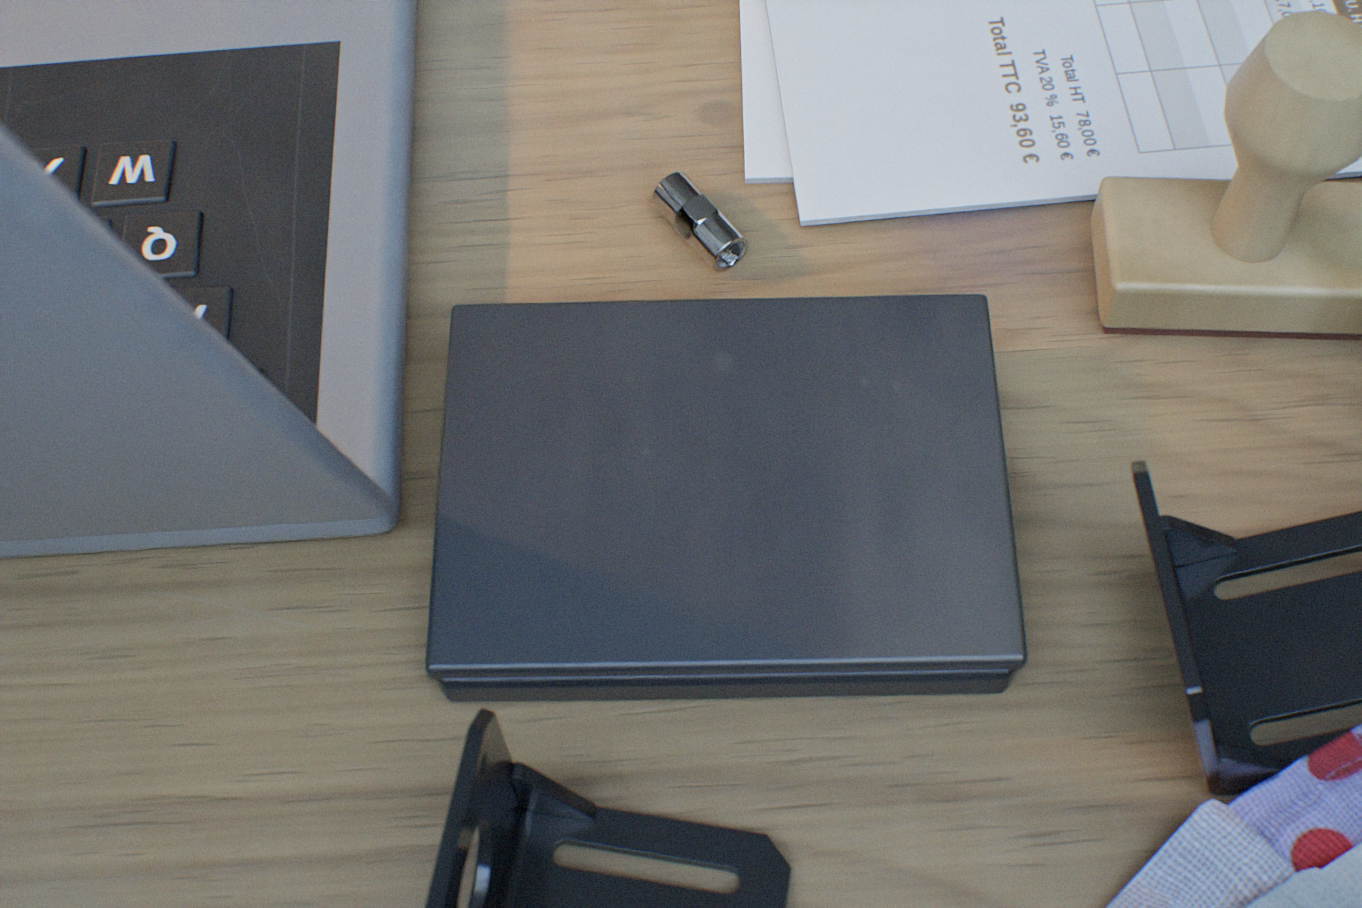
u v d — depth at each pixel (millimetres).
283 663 328
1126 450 346
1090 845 305
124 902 305
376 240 359
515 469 328
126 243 358
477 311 346
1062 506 340
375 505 314
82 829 312
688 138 390
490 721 268
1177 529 315
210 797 315
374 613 333
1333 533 321
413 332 366
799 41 400
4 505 288
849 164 381
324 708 323
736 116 393
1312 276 342
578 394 336
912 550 317
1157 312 349
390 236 360
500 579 316
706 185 383
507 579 316
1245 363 356
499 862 292
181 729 322
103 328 188
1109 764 313
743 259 373
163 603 335
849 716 319
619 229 378
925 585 313
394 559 339
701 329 343
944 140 383
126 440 244
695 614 311
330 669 327
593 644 309
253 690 325
